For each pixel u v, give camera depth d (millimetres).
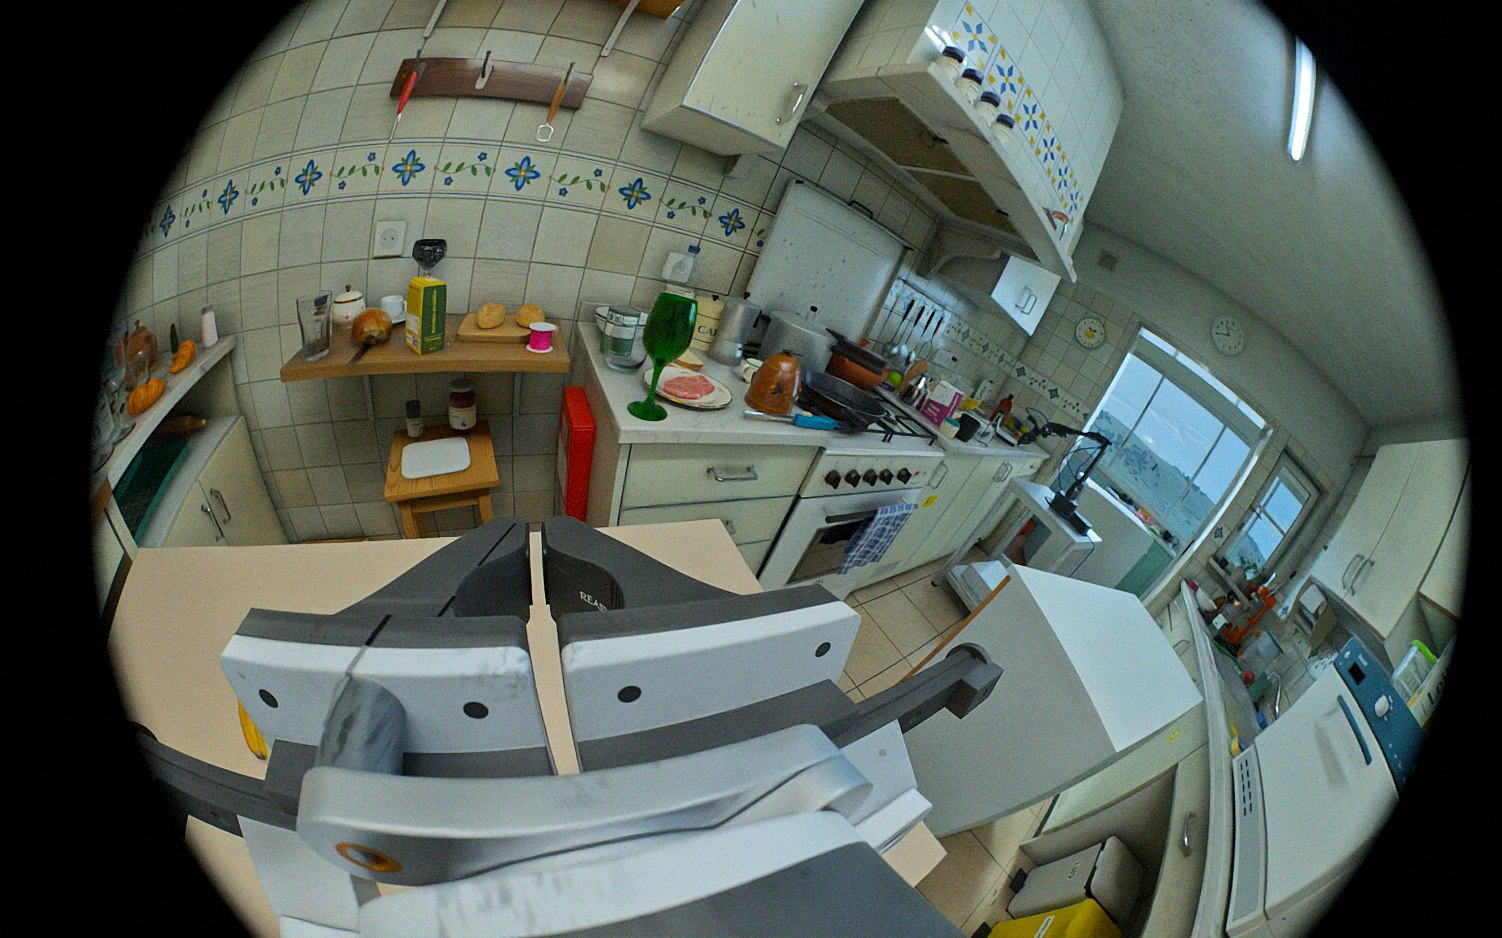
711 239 968
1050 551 2655
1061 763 458
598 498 764
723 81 445
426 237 536
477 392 869
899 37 364
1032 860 853
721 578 582
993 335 2058
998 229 1066
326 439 605
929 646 1724
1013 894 731
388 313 530
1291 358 829
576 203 710
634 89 561
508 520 87
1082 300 1967
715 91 456
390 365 466
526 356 654
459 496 738
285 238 246
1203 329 1329
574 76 455
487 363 597
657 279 972
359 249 429
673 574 79
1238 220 593
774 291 1160
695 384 784
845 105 652
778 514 994
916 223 1259
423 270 581
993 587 1890
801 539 1110
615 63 485
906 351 1624
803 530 1083
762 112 523
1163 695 531
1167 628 1399
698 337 1033
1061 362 2174
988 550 2729
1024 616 667
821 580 1378
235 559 162
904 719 62
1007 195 684
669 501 761
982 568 2011
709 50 385
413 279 455
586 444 763
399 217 457
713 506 841
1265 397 1047
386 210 422
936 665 76
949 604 2055
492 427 959
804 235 1070
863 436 1080
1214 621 952
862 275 1286
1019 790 506
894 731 57
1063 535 1485
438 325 519
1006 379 2521
